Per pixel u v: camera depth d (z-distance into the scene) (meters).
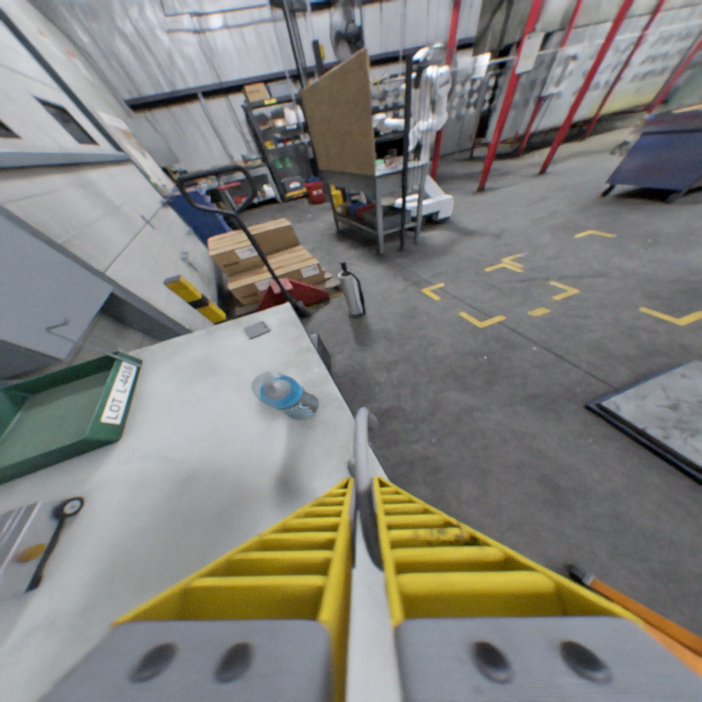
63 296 0.665
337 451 0.324
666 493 0.803
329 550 0.058
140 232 1.434
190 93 4.045
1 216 0.655
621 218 2.286
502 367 1.272
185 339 0.586
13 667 0.224
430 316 1.676
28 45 1.513
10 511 0.291
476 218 2.878
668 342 1.222
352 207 2.804
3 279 0.546
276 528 0.065
